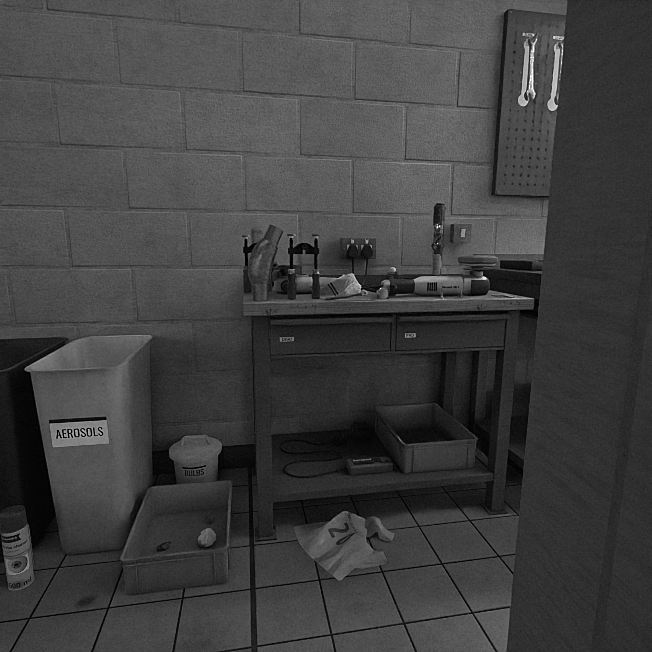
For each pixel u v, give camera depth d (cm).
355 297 148.6
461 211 199.3
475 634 115.9
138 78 166.7
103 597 127.1
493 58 189.5
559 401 38.5
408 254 198.4
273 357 142.1
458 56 186.9
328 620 120.0
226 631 116.2
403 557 144.3
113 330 181.4
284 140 180.1
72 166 167.9
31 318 174.9
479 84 190.4
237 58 171.6
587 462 35.5
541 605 41.7
